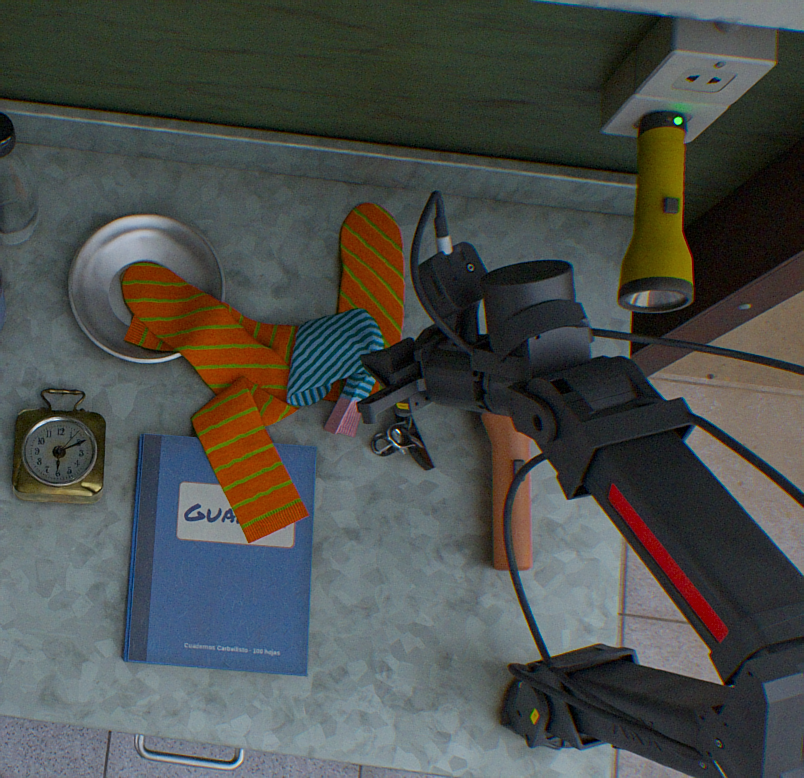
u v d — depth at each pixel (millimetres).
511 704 984
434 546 1029
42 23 931
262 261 1081
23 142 1103
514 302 787
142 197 1094
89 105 1053
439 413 1052
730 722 617
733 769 627
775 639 596
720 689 720
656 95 846
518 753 994
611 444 710
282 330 1048
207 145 1059
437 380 882
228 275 1079
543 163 1034
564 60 884
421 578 1024
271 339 1052
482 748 995
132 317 1070
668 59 801
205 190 1095
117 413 1054
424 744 996
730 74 809
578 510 1034
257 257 1082
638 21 825
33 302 1075
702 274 1086
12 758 1755
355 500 1037
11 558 1030
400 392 888
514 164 1033
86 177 1098
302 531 1016
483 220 1087
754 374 1860
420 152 1036
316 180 1096
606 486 717
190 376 1060
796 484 1825
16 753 1756
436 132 1017
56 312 1073
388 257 1078
